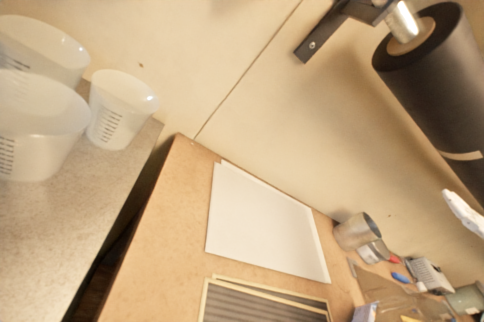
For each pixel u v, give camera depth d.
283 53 0.383
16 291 0.193
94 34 0.354
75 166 0.289
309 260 0.502
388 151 0.550
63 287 0.214
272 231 0.477
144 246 0.286
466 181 0.458
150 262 0.279
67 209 0.254
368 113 0.472
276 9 0.338
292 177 0.605
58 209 0.249
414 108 0.327
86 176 0.291
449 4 0.259
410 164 0.585
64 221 0.246
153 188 0.357
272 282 0.393
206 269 0.324
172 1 0.328
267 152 0.540
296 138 0.513
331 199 0.681
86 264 0.236
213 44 0.369
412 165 0.588
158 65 0.390
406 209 0.734
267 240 0.448
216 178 0.461
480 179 0.423
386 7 0.241
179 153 0.437
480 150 0.358
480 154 0.364
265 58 0.388
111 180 0.310
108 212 0.282
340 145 0.532
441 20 0.257
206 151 0.500
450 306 1.018
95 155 0.317
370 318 0.436
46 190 0.252
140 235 0.291
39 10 0.331
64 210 0.252
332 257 0.584
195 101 0.440
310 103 0.451
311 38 0.357
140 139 0.391
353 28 0.360
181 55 0.380
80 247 0.241
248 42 0.369
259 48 0.376
